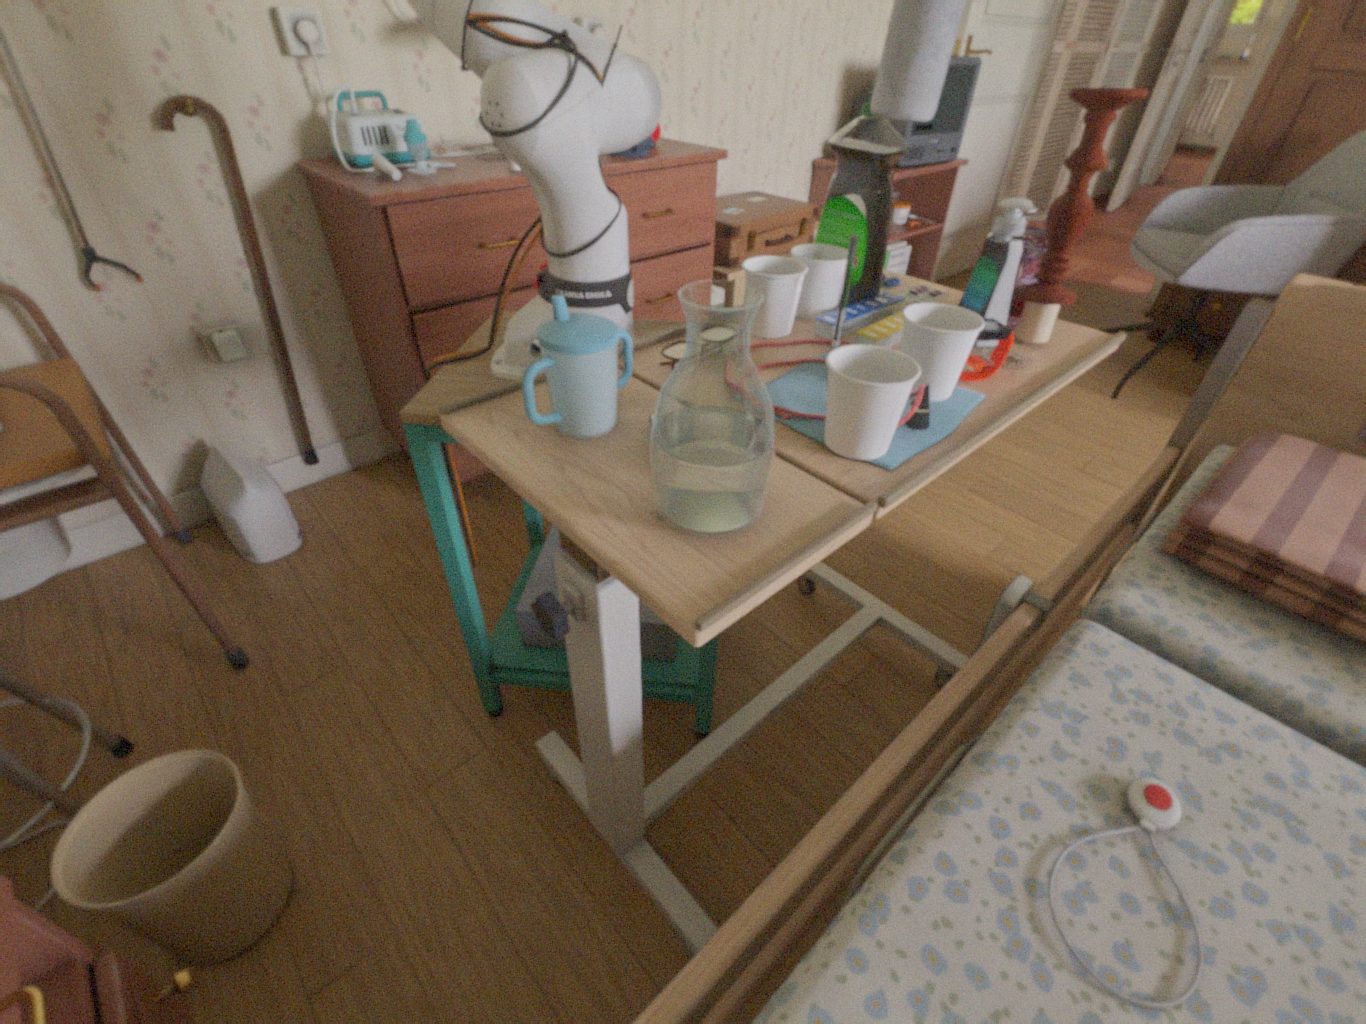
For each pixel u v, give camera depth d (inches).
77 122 47.64
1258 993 18.08
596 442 24.67
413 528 66.31
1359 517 31.21
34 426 41.57
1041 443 83.29
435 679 51.29
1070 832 21.62
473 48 29.18
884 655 54.42
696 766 41.74
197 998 34.39
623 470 23.18
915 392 27.08
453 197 51.83
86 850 32.16
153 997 26.77
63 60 45.80
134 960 35.69
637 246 66.56
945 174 109.48
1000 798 22.52
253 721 47.86
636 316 70.93
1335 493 32.82
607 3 69.93
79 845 31.81
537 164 28.20
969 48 104.26
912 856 20.95
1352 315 37.25
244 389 63.42
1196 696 26.23
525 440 24.66
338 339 67.22
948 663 49.39
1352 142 83.41
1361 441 39.10
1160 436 85.53
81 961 24.84
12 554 43.48
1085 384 97.72
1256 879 20.48
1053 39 121.76
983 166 126.48
